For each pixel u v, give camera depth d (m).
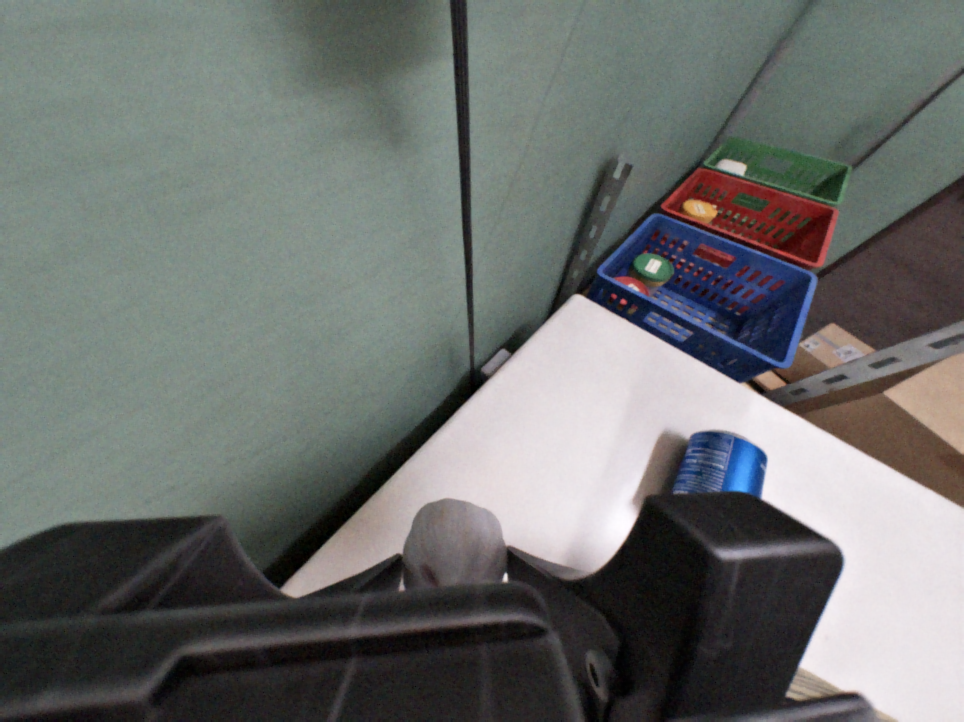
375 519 0.264
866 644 0.219
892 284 1.674
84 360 0.109
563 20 0.185
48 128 0.076
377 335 0.237
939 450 0.608
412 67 0.134
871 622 0.226
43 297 0.092
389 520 0.264
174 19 0.080
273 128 0.110
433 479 0.284
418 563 0.102
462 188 0.148
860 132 0.898
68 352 0.104
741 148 0.996
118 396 0.124
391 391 0.316
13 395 0.100
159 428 0.146
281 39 0.098
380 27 0.116
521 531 0.259
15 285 0.087
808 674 0.125
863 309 1.558
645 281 0.695
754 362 0.483
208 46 0.087
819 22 0.823
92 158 0.084
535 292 0.504
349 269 0.176
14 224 0.081
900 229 1.998
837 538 0.258
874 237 1.017
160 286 0.113
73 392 0.112
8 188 0.077
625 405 0.330
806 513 0.269
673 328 0.733
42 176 0.079
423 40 0.131
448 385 0.450
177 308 0.121
